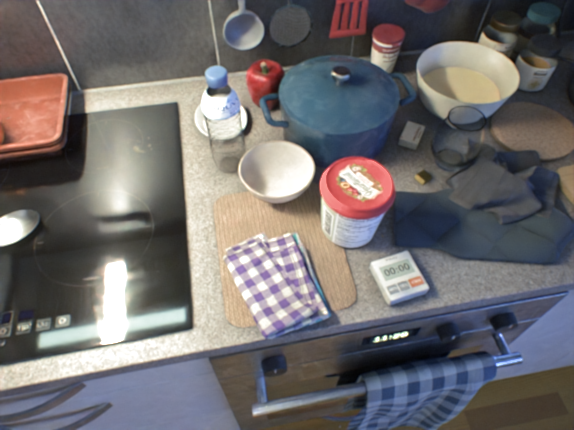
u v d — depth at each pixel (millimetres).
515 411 1427
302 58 1006
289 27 939
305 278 681
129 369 635
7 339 641
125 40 895
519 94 961
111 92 969
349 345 744
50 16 832
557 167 837
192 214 776
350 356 795
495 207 767
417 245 730
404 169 836
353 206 643
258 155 797
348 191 659
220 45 942
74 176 821
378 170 686
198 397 896
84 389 733
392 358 856
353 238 704
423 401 870
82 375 619
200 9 873
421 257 724
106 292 683
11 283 693
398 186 812
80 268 707
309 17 873
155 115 917
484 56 911
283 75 883
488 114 850
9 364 626
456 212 766
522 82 949
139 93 968
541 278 701
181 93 967
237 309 669
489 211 757
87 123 904
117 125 900
